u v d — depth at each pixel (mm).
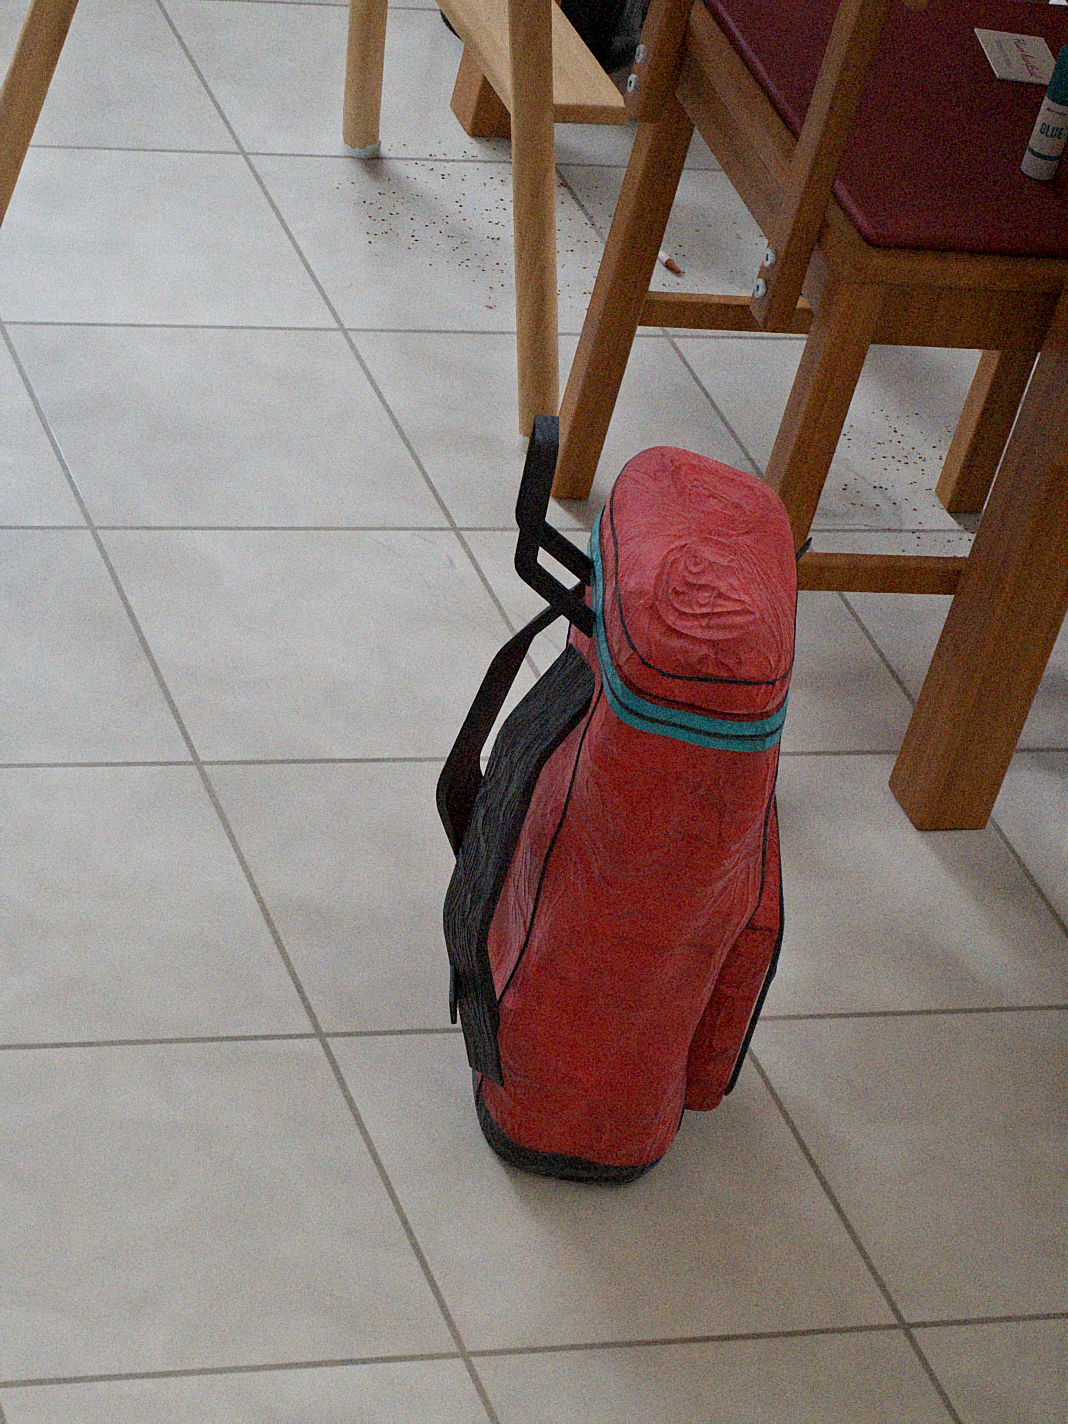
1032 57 3164
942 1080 2907
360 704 3138
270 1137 2723
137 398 3429
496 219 3797
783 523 2640
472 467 3443
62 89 3839
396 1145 2741
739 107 3045
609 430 3533
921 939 3035
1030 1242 2785
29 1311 2552
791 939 3005
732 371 3655
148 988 2822
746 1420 2595
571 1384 2591
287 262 3659
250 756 3058
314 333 3569
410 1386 2563
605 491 3452
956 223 2921
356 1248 2653
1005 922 3072
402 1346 2590
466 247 3744
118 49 3924
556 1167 2728
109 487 3313
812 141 2870
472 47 3416
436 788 2810
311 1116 2748
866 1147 2832
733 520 2618
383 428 3465
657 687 2515
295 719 3107
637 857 2573
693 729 2525
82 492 3300
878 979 2986
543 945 2658
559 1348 2615
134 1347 2544
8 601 3159
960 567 3094
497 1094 2725
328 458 3411
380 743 3103
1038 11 3239
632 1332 2640
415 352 3576
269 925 2902
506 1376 2586
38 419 3374
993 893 3098
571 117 3352
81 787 2989
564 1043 2676
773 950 2684
